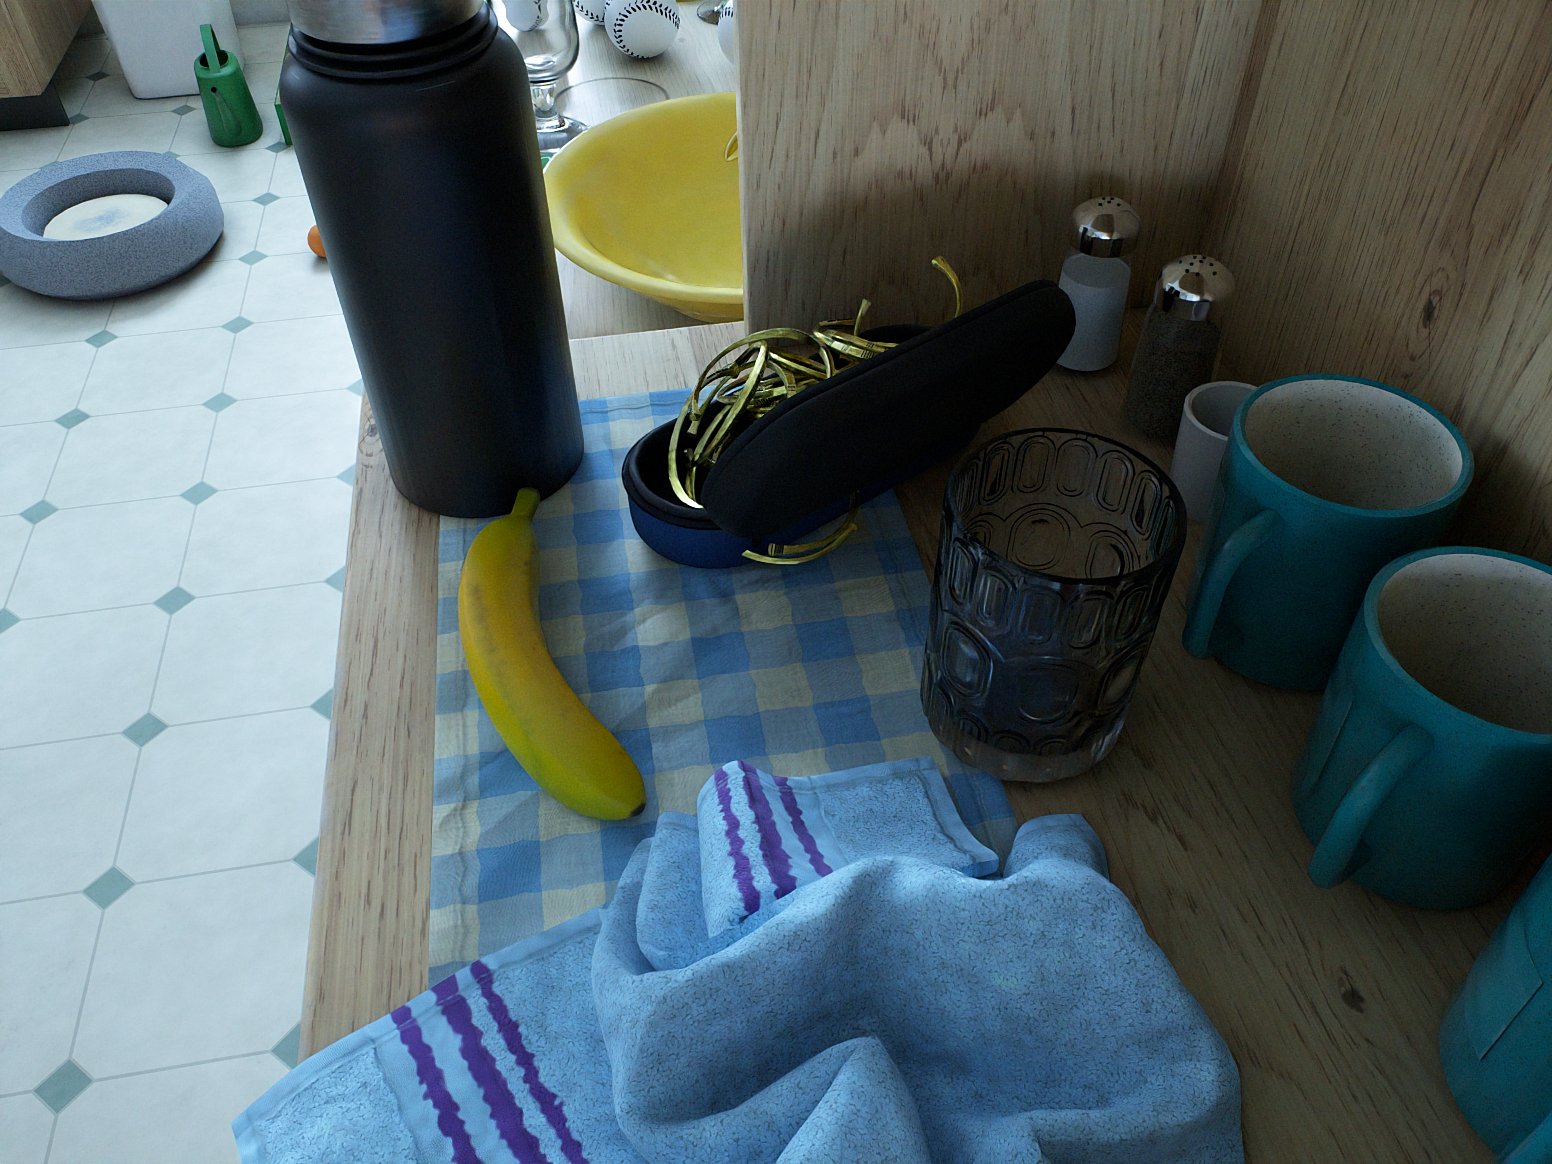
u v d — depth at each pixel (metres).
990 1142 0.344
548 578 0.544
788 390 0.527
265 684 1.635
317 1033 0.401
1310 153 0.557
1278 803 0.459
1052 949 0.355
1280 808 0.457
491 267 0.490
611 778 0.440
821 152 0.593
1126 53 0.585
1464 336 0.473
